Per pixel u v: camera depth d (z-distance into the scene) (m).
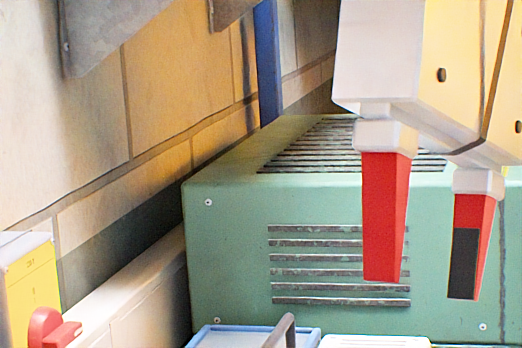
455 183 0.502
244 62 1.623
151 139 1.257
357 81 0.416
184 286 1.214
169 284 1.168
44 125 0.995
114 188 1.153
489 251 1.061
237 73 1.588
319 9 2.126
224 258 1.135
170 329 1.171
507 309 1.070
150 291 1.119
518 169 1.088
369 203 0.422
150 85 1.253
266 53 1.590
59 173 1.026
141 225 1.228
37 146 0.982
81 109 1.072
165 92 1.300
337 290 1.110
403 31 0.409
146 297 1.103
